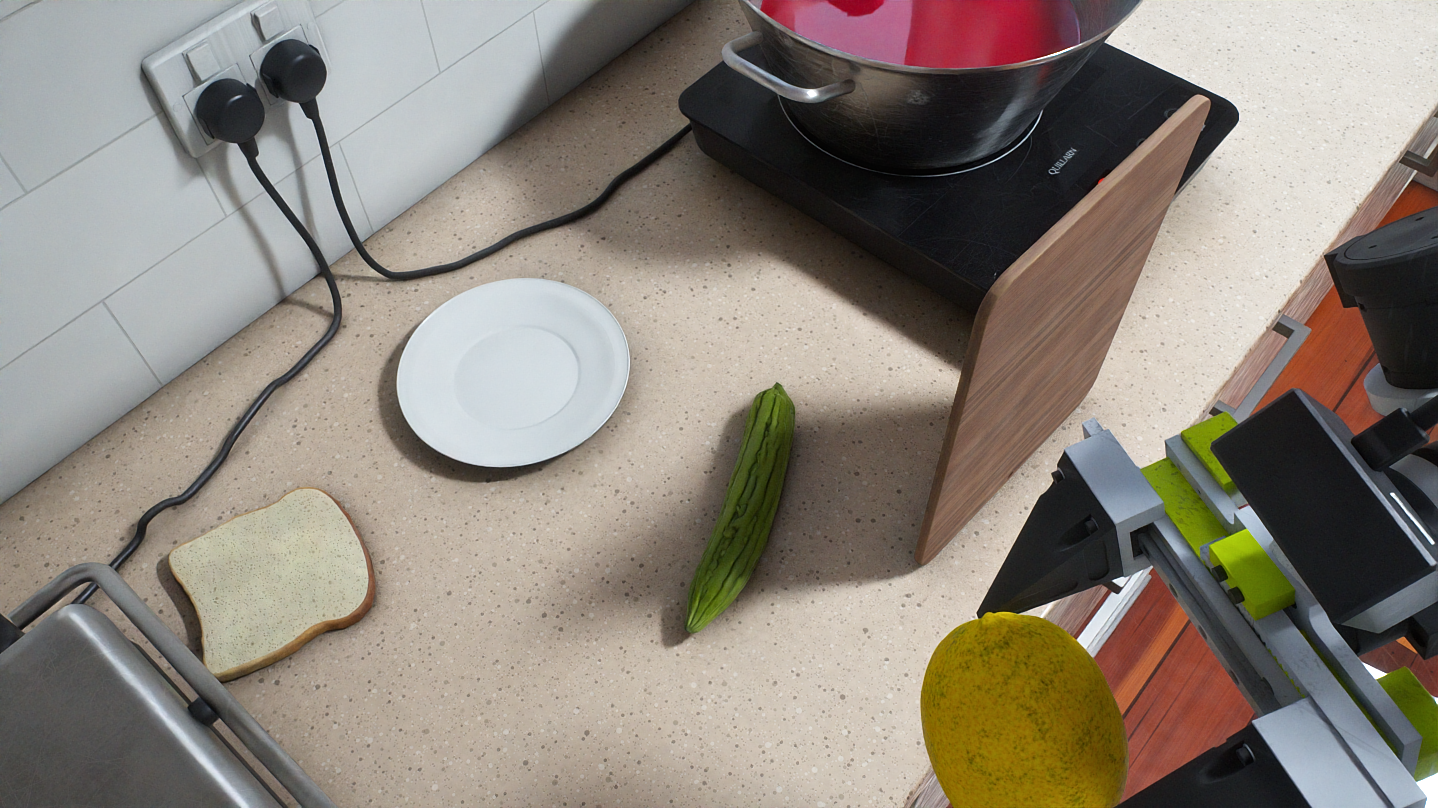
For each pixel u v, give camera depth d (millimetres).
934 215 861
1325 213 938
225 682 730
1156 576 1743
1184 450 456
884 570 765
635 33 1067
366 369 868
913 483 802
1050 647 423
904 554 771
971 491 735
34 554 785
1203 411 836
